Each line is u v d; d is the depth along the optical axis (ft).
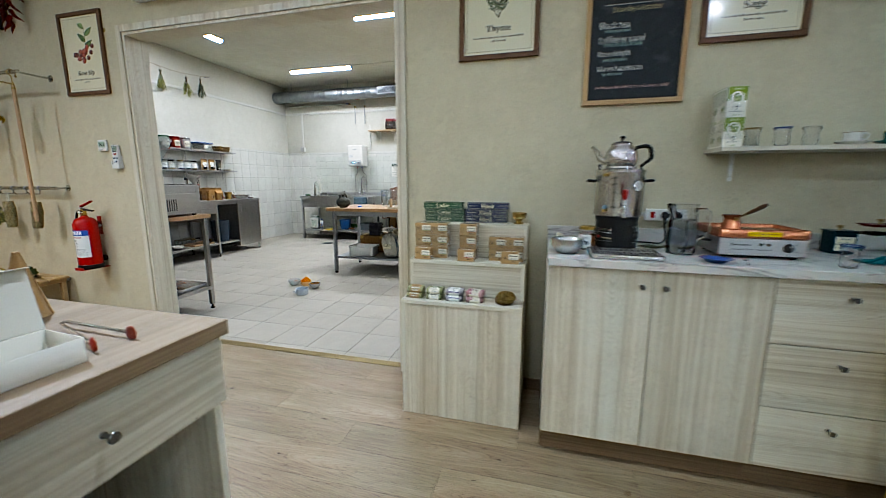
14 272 2.161
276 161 26.665
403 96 6.967
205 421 2.941
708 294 4.672
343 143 26.590
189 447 3.035
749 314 4.591
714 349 4.754
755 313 4.573
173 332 2.540
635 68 5.948
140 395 2.284
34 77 9.312
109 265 9.640
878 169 5.399
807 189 5.651
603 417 5.257
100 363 2.109
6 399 1.762
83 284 10.042
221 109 22.007
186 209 10.926
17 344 2.118
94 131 9.089
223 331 2.761
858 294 4.277
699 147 5.922
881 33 5.159
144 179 8.973
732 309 4.630
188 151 20.099
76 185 9.529
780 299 4.482
